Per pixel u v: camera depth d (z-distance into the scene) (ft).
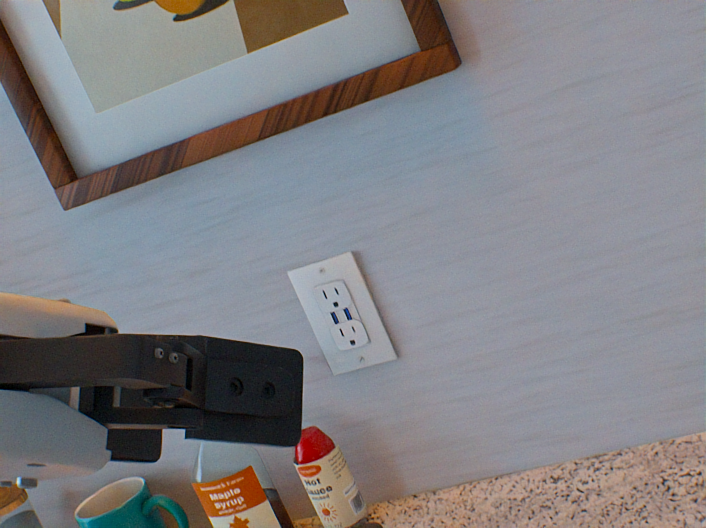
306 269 3.892
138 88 3.804
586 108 3.468
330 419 4.092
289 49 3.616
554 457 3.903
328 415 4.089
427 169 3.671
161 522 4.260
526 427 3.893
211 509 4.080
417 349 3.903
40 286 4.233
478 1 3.445
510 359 3.822
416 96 3.598
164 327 4.148
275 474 4.238
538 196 3.603
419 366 3.923
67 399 1.234
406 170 3.692
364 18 3.516
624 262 3.601
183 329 4.129
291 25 3.587
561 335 3.743
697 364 3.652
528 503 3.728
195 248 4.001
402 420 4.014
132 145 3.883
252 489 4.030
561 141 3.523
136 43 3.750
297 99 3.625
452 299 3.804
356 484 4.047
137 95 3.814
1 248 4.222
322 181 3.784
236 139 3.727
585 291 3.669
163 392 1.154
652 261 3.576
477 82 3.531
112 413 1.216
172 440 4.312
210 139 3.752
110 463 4.430
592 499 3.599
